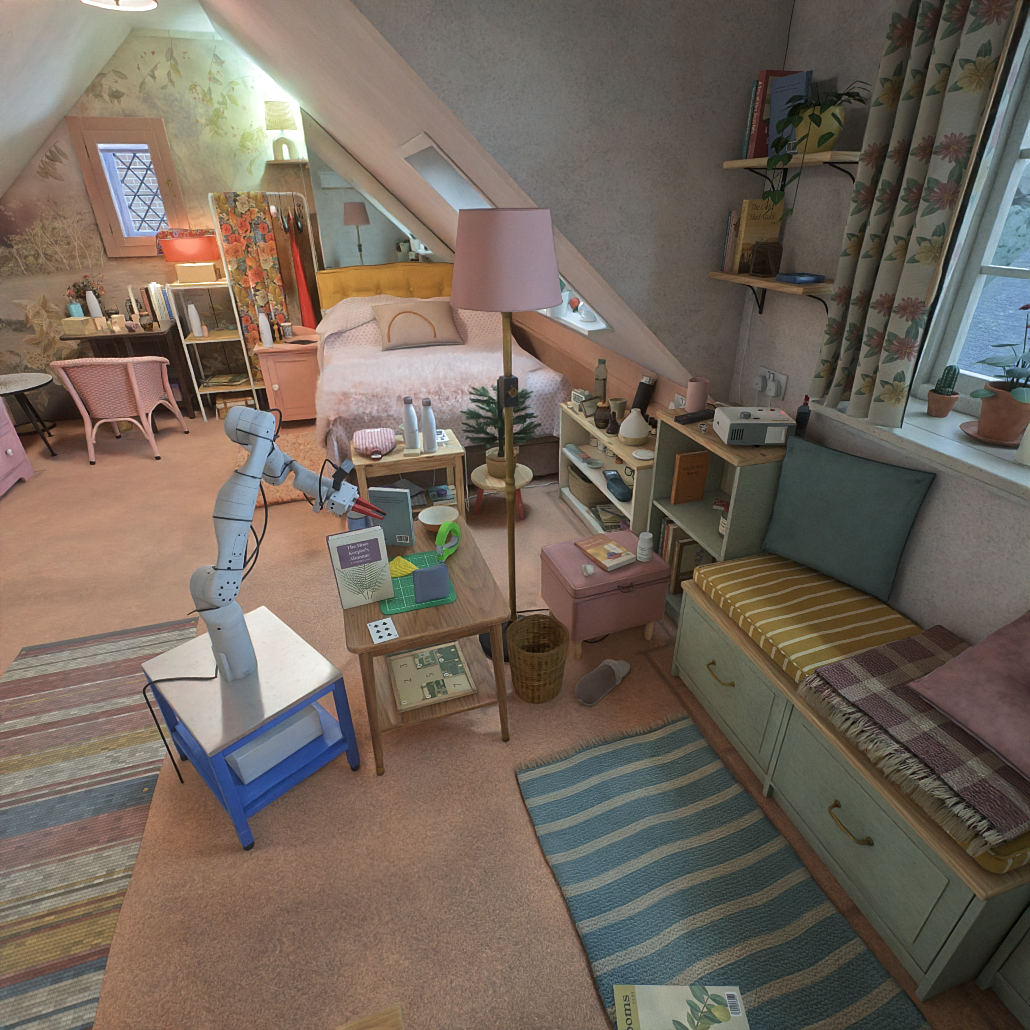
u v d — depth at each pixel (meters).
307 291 4.508
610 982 1.310
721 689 1.853
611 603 2.128
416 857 1.575
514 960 1.360
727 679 1.811
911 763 1.207
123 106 4.035
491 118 1.682
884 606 1.725
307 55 2.427
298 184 4.531
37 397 4.655
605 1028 1.247
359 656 1.598
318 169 4.247
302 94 3.492
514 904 1.467
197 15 3.624
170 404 4.710
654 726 1.940
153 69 3.996
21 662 2.255
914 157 1.338
